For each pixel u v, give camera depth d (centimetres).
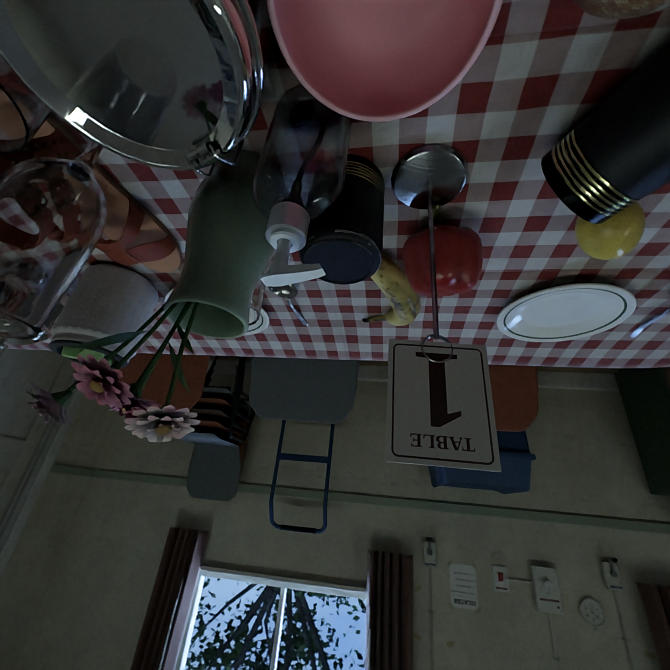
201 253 27.0
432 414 22.5
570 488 216.6
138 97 20.5
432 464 21.1
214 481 233.5
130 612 216.1
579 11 21.7
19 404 218.5
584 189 25.3
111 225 42.6
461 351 24.6
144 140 23.1
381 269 42.1
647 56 23.4
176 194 38.1
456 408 22.7
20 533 210.4
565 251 40.5
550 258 41.8
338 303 55.5
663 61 20.7
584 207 26.1
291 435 256.0
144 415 19.6
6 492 210.7
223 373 287.2
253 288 29.4
